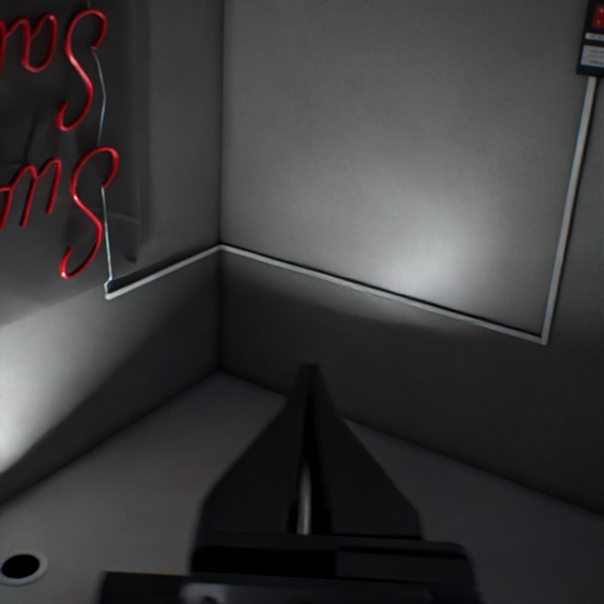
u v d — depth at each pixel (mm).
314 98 2471
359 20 2322
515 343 2379
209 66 2550
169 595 186
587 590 2139
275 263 2720
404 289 2513
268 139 2600
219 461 2543
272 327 2826
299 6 2404
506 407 2458
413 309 2519
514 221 2269
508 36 2126
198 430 2683
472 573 188
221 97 2635
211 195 2723
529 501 2446
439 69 2246
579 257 2207
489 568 2192
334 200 2544
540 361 2356
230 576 182
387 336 2597
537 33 2087
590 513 2411
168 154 2503
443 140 2303
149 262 2560
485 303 2389
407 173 2390
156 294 2627
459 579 186
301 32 2426
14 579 2068
